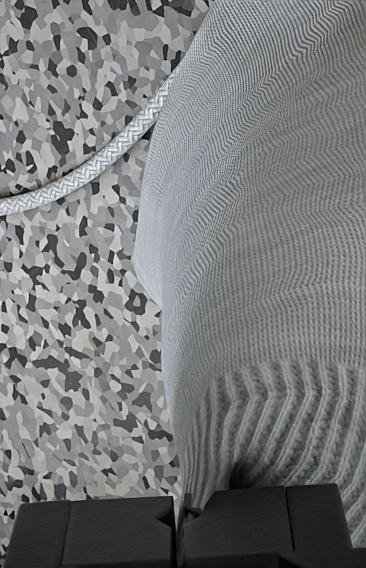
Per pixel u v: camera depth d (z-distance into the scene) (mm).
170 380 174
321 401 157
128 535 142
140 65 282
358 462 159
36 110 299
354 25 216
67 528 146
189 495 150
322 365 158
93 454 314
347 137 191
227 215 188
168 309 190
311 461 156
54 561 138
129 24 281
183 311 178
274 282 166
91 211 297
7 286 316
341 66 207
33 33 294
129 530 143
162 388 299
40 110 298
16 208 304
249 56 236
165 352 184
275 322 160
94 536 142
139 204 268
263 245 175
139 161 287
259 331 159
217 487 152
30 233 308
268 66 227
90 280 302
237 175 197
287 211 180
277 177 188
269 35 235
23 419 323
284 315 161
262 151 198
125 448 309
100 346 305
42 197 299
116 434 309
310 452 156
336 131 193
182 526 148
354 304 164
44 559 138
